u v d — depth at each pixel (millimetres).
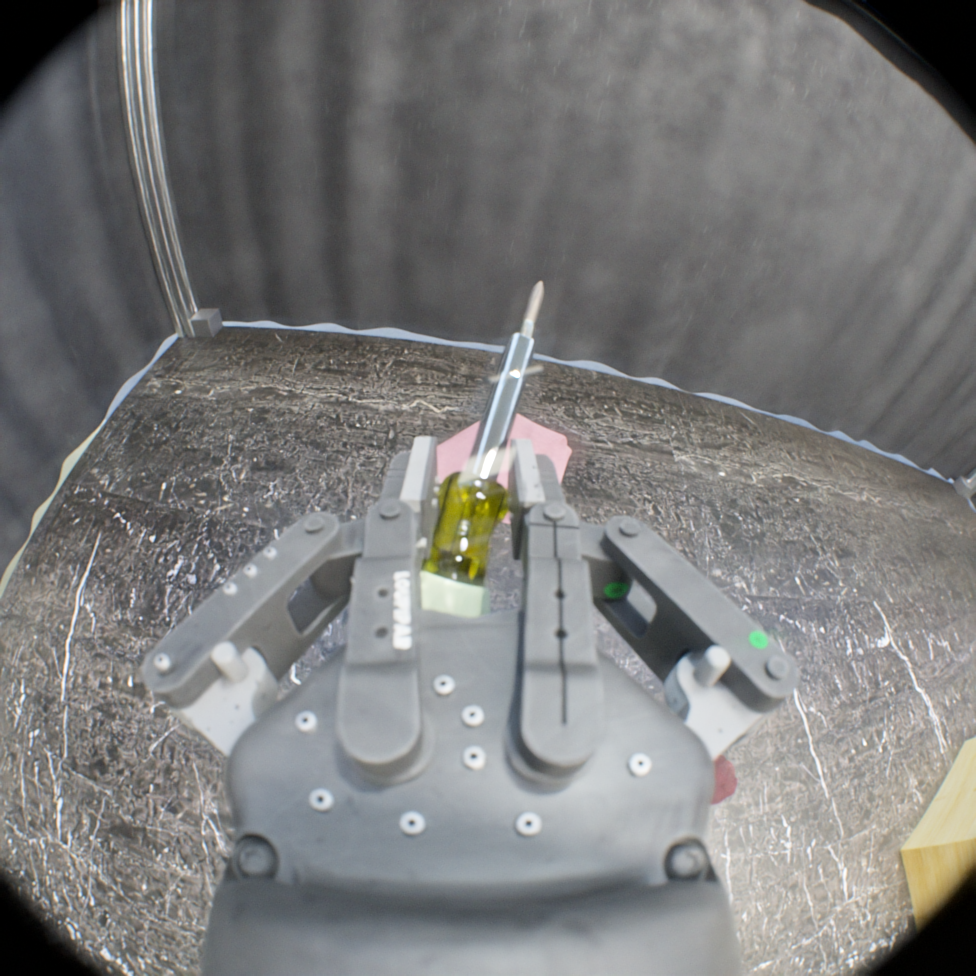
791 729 318
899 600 427
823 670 359
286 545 92
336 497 425
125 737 242
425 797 51
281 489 421
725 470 529
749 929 192
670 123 339
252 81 306
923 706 324
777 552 454
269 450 451
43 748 204
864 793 265
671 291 504
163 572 342
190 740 259
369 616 72
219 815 228
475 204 451
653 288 511
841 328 487
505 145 389
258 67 291
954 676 348
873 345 489
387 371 558
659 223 443
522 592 109
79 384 383
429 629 77
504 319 588
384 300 585
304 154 401
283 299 567
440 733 60
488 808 50
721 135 327
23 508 320
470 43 289
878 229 347
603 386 599
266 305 588
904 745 294
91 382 411
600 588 105
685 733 59
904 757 284
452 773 55
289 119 356
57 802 179
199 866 196
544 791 53
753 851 243
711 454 544
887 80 181
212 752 258
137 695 268
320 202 460
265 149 382
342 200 451
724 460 541
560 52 290
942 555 500
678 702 74
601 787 53
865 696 338
